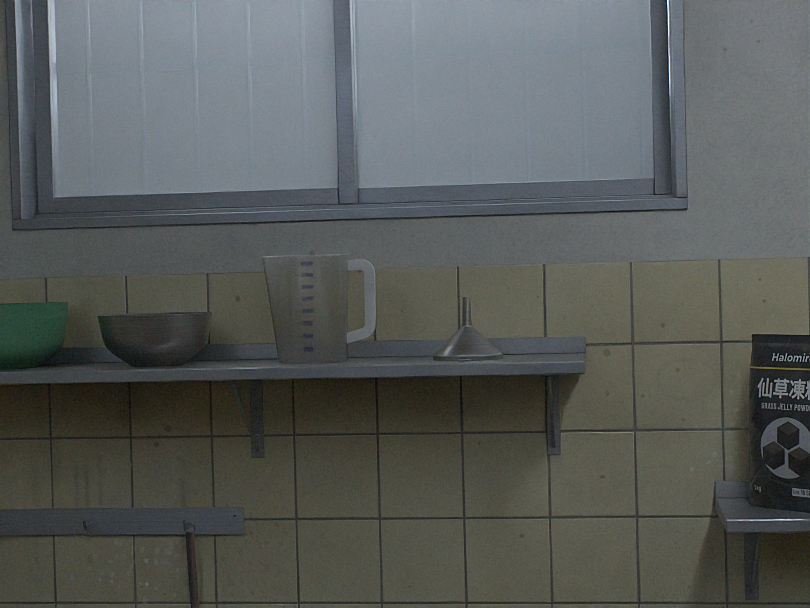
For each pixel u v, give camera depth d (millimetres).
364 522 2816
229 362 2754
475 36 2887
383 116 2912
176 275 2852
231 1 2912
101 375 2623
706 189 2727
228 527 2840
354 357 2801
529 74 2876
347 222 2809
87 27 2948
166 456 2861
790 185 2708
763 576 2727
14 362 2703
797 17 2701
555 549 2773
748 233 2719
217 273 2842
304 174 2901
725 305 2726
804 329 2710
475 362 2552
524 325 2772
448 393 2792
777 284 2714
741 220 2720
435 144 2900
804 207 2706
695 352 2735
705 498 2737
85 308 2875
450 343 2636
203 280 2845
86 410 2878
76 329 2878
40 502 2893
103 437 2877
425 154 2903
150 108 2936
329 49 2890
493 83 2884
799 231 2708
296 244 2822
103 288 2870
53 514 2882
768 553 2725
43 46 2951
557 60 2869
